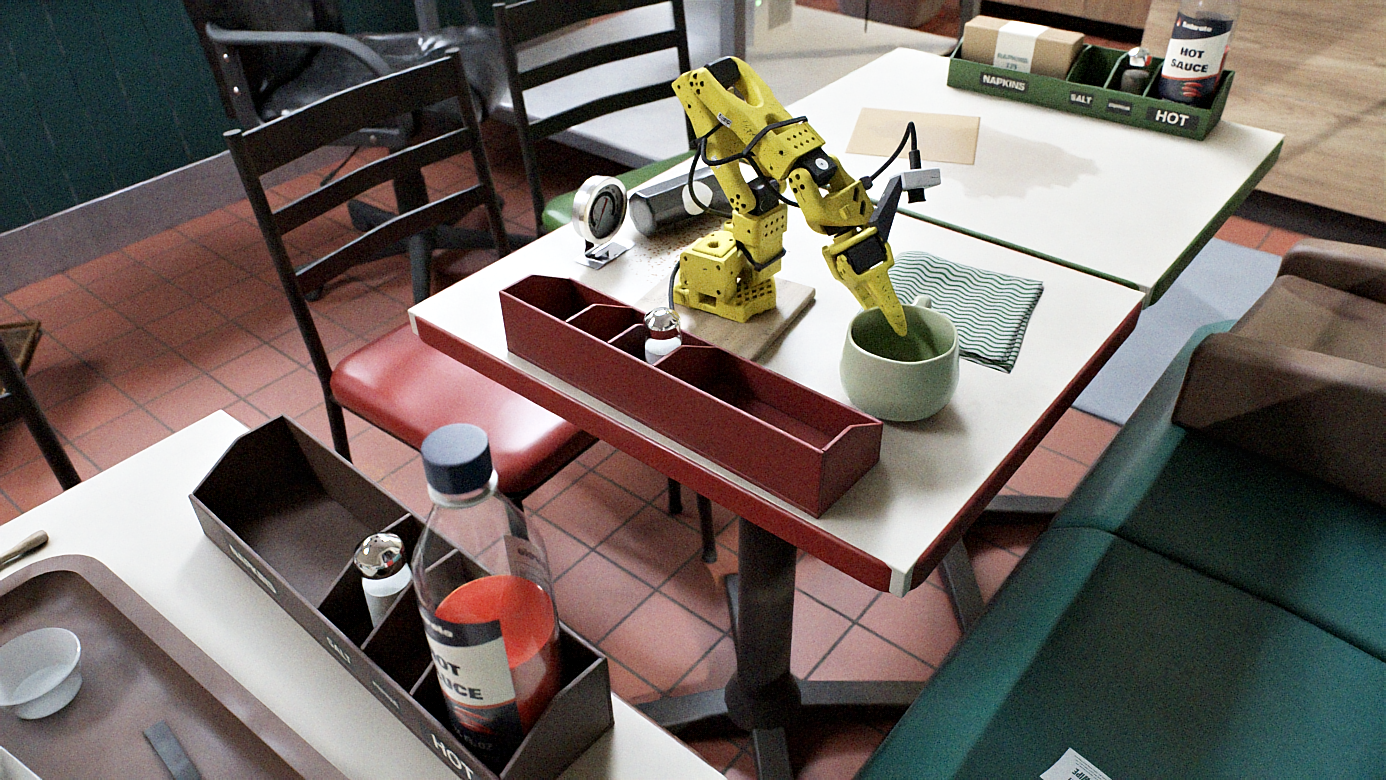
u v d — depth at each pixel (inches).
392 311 97.03
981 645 42.67
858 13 162.39
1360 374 45.48
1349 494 48.21
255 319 96.43
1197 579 44.20
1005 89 58.82
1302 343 51.68
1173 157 52.34
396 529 28.30
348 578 27.64
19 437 82.96
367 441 81.58
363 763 25.39
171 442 35.65
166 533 32.04
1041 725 38.66
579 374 37.04
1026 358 38.54
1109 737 38.11
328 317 96.43
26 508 76.17
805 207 35.99
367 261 99.74
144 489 33.72
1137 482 49.39
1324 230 103.47
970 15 123.50
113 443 82.08
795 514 32.14
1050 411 36.12
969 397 36.70
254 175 51.67
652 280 43.70
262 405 85.68
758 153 36.46
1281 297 55.21
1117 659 40.97
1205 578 44.23
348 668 27.40
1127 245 45.21
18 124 96.31
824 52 125.30
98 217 105.07
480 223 110.93
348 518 32.12
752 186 38.30
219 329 95.18
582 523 73.62
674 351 34.63
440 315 41.84
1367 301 54.60
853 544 31.03
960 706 39.69
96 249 106.12
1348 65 94.31
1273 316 53.75
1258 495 48.27
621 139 105.57
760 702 56.23
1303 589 43.61
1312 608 42.94
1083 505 49.24
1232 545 45.73
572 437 52.57
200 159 111.26
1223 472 49.68
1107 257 44.41
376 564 26.18
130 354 92.19
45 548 31.63
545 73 70.62
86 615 29.19
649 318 34.94
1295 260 56.94
